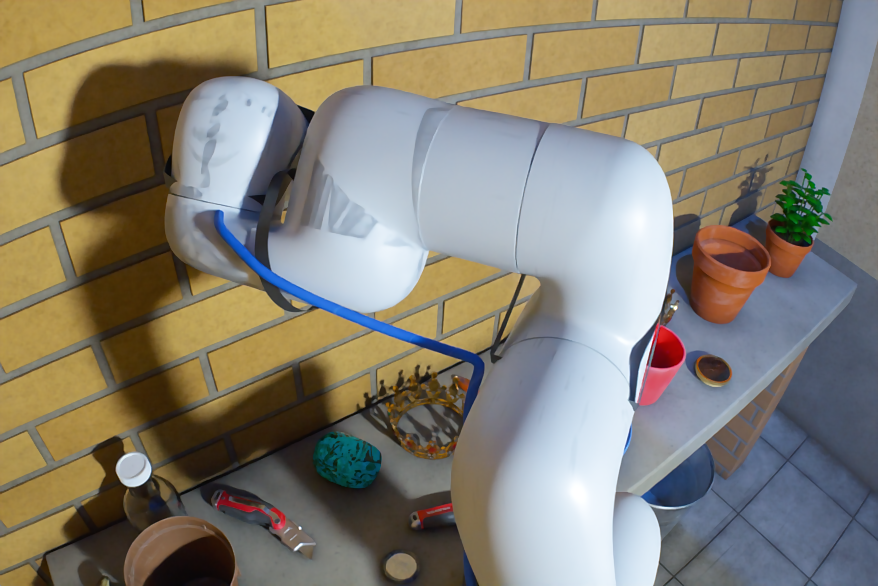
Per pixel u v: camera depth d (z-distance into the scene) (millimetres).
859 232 1427
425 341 328
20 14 380
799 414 1797
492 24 681
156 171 549
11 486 617
